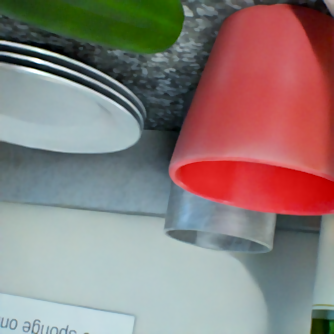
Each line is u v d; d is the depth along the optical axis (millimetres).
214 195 382
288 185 383
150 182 556
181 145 322
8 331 565
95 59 443
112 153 578
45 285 569
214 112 311
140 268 544
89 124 525
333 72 316
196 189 373
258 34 322
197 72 434
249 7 337
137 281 541
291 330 486
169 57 419
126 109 466
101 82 445
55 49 438
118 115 463
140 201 553
